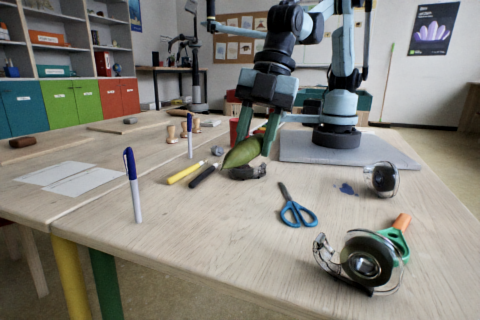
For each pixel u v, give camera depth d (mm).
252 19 4649
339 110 818
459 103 3914
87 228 426
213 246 387
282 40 405
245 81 418
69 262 530
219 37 4967
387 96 4227
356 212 487
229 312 951
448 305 295
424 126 4154
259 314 945
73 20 2975
